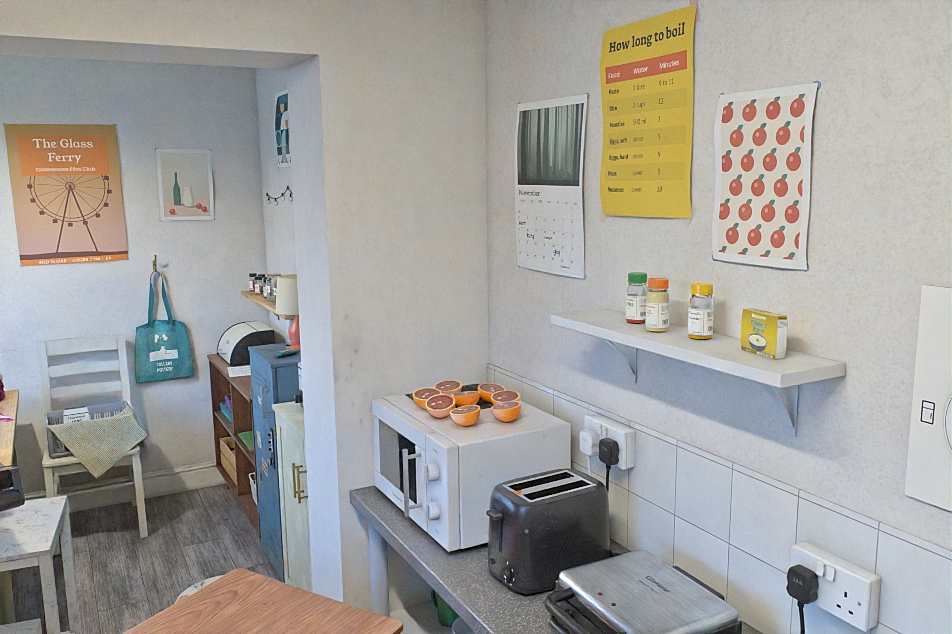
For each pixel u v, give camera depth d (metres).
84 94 4.014
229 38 1.858
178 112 4.235
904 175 1.156
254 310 4.579
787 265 1.344
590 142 1.802
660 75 1.579
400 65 2.067
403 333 2.181
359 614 1.753
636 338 1.488
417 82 2.096
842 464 1.293
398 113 2.083
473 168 2.210
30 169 3.946
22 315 4.024
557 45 1.879
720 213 1.468
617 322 1.632
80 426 3.780
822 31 1.253
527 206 2.051
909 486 1.187
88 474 4.280
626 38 1.658
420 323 2.201
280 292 3.349
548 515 1.597
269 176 4.330
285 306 3.337
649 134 1.622
